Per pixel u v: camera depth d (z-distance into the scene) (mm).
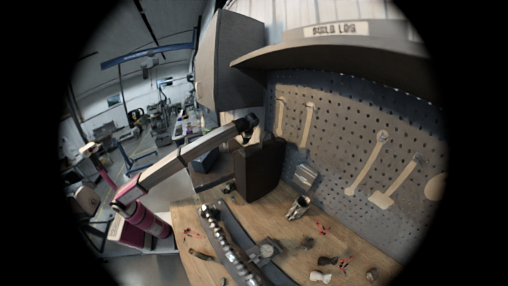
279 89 452
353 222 234
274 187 576
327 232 290
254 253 225
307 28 101
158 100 5809
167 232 515
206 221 363
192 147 445
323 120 330
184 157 436
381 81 96
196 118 1872
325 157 359
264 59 260
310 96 342
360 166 230
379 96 126
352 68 132
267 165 423
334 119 291
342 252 166
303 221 381
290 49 155
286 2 181
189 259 177
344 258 137
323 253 201
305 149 437
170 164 394
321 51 122
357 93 188
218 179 649
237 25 286
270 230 359
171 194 1239
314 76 293
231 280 136
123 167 1319
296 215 391
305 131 413
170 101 6604
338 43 74
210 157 735
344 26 51
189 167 708
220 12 201
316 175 377
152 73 4322
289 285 107
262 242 268
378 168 166
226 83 434
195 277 114
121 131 2055
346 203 281
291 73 366
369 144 193
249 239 309
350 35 51
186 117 1948
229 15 230
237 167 424
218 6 641
